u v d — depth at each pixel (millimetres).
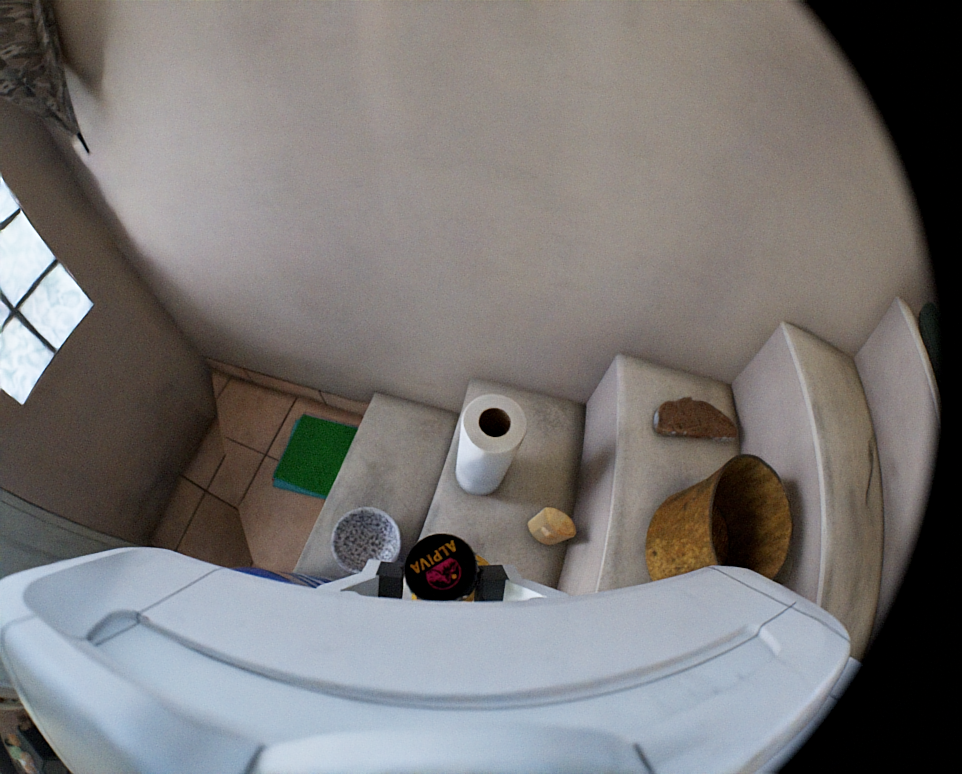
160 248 768
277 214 549
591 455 526
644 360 477
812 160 98
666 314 395
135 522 1068
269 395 1232
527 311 522
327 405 1165
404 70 290
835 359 191
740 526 248
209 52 307
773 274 238
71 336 760
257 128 410
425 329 662
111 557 68
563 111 262
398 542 658
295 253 618
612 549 333
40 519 675
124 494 1016
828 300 181
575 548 451
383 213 477
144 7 229
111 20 238
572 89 237
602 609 59
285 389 1199
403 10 226
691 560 224
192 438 1329
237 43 293
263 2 237
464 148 349
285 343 933
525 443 616
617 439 422
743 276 275
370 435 881
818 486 146
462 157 360
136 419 1045
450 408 880
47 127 465
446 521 561
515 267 464
